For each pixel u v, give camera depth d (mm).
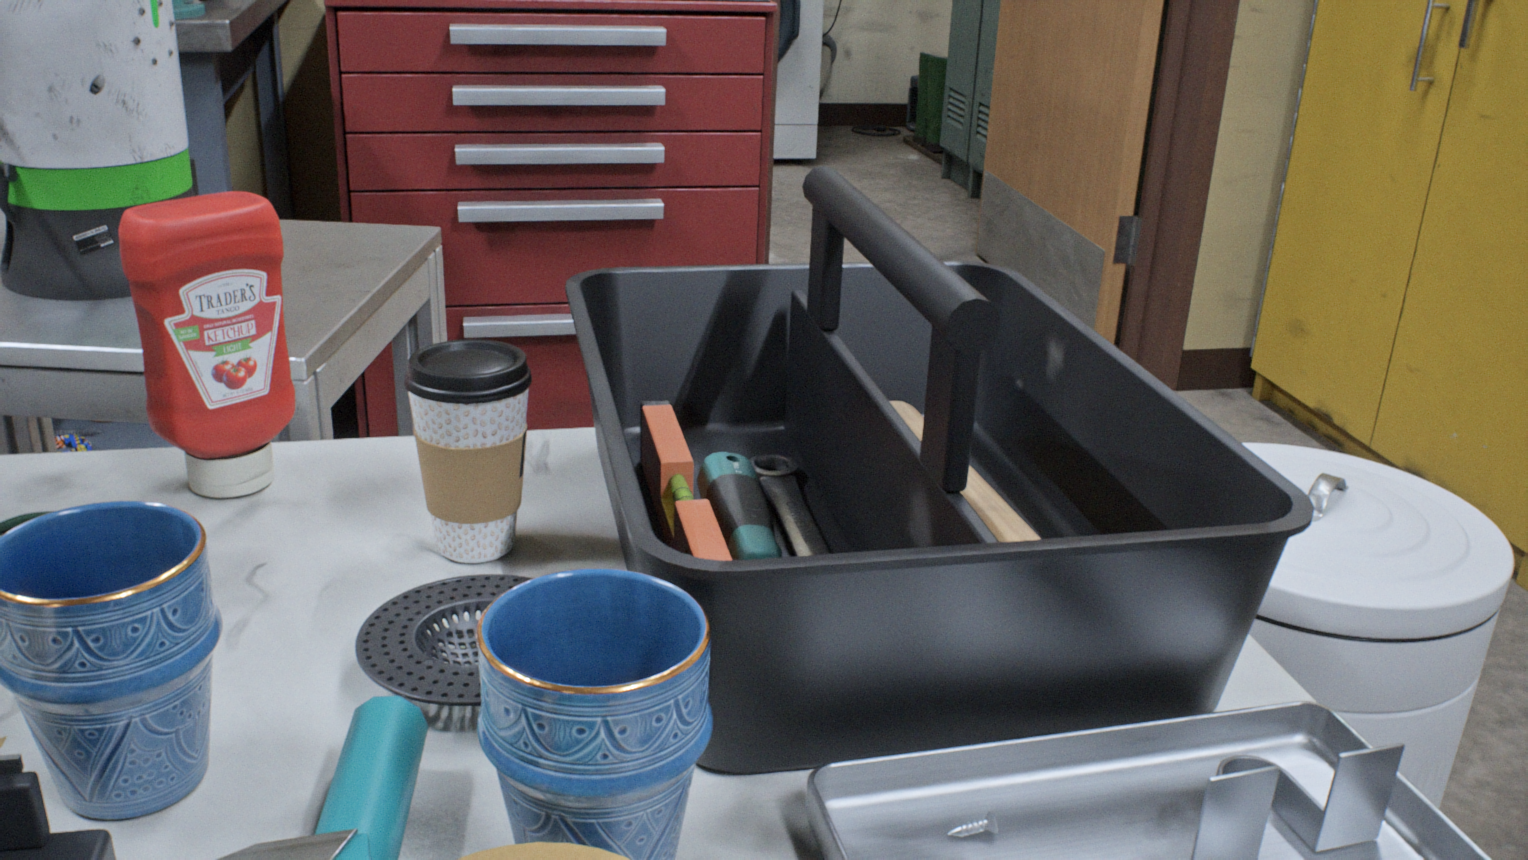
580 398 2270
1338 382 2713
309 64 2405
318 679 608
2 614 465
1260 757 544
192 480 766
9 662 475
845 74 5865
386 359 2171
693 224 2192
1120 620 554
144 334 728
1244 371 3092
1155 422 682
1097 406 742
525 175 2102
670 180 2155
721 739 544
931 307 568
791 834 523
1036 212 3571
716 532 662
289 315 956
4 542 498
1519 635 2122
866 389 697
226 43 1668
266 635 639
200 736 523
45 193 948
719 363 867
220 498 769
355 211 2068
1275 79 2822
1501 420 2273
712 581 502
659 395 865
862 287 873
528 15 2008
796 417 850
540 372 2236
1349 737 567
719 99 2120
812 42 4950
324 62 2409
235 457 766
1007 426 854
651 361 857
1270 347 2943
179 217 697
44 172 942
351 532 739
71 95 923
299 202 2497
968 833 520
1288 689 633
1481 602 1003
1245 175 2897
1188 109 2861
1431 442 2449
